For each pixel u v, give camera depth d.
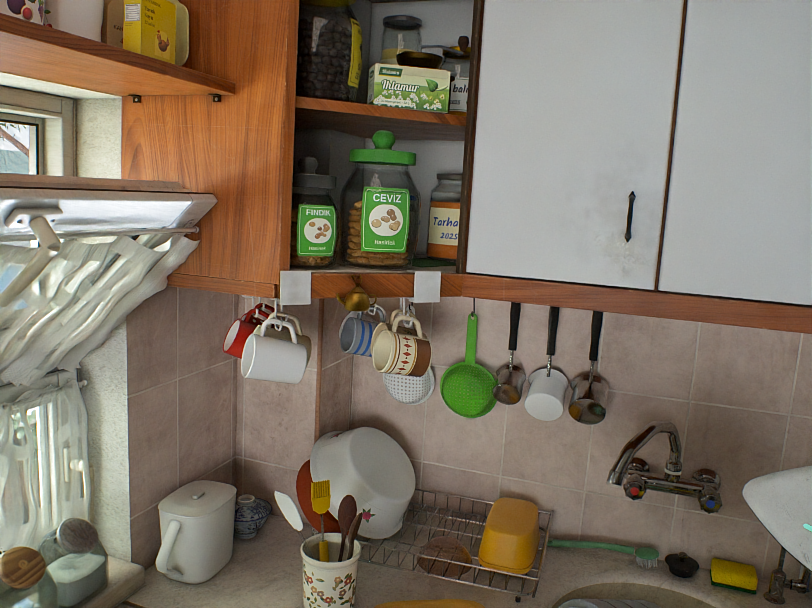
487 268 1.214
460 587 1.353
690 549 1.473
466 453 1.626
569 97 1.127
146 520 1.331
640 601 0.607
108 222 0.917
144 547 1.333
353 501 1.287
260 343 1.100
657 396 1.456
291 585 1.325
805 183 1.022
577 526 1.555
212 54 1.073
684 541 1.475
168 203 0.985
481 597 1.321
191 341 1.415
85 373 1.274
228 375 1.561
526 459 1.576
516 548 1.373
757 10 1.013
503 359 1.565
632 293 1.133
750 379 1.387
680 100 1.070
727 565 1.414
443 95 1.169
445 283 1.217
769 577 1.422
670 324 1.428
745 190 1.053
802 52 1.000
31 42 0.717
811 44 0.994
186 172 1.118
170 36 0.965
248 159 1.074
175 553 1.293
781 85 1.016
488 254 1.210
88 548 1.141
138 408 1.278
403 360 1.204
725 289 1.082
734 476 1.422
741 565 1.416
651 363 1.452
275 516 1.607
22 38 0.697
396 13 1.538
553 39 1.123
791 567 1.404
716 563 1.421
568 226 1.155
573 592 1.384
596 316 1.415
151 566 1.356
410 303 1.626
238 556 1.418
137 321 1.251
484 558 1.394
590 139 1.124
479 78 1.178
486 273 1.216
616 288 1.144
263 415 1.586
